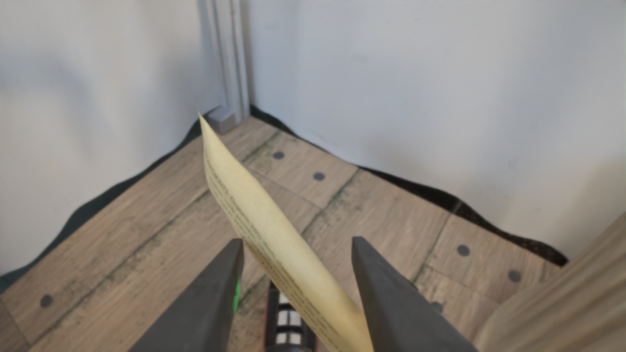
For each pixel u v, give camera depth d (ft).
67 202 1.350
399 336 0.243
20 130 1.066
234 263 0.372
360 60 1.297
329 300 0.361
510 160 1.224
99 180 1.434
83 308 1.096
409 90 1.292
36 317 1.046
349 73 1.360
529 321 0.708
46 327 1.026
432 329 0.247
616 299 0.446
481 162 1.338
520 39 1.004
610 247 0.541
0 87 0.950
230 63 1.575
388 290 0.308
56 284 1.148
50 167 1.229
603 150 0.978
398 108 1.362
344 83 1.403
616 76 0.824
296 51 1.487
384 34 1.191
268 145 1.711
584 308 0.528
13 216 1.089
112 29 1.168
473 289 1.199
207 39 1.640
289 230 0.393
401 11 1.115
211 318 0.268
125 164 1.487
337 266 1.269
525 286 1.197
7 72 0.948
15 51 0.932
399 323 0.258
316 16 1.320
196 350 0.226
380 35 1.199
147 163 1.583
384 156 1.547
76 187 1.362
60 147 1.224
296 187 1.530
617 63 0.803
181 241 1.322
